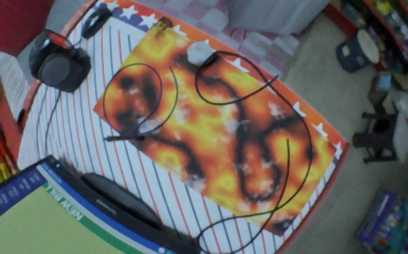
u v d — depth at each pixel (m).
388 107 0.862
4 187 0.120
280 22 0.978
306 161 0.309
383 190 1.010
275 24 1.015
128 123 0.312
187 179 0.308
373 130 1.113
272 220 0.304
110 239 0.199
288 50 1.139
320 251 1.065
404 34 0.486
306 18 0.856
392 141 0.675
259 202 0.306
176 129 0.312
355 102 1.123
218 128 0.311
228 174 0.308
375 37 0.853
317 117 0.314
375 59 0.777
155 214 0.300
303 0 0.694
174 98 0.314
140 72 0.317
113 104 0.315
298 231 0.290
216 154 0.310
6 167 0.287
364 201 1.083
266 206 0.305
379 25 0.807
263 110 0.313
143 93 0.315
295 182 0.307
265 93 0.315
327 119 1.117
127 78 0.317
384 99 0.931
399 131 0.632
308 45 1.142
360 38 0.782
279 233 0.303
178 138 0.311
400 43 0.595
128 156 0.311
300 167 0.309
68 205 0.203
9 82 0.313
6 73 0.315
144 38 0.320
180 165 0.309
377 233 0.783
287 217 0.304
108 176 0.309
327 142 0.310
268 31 1.124
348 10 0.885
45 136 0.307
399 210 0.746
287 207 0.305
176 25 0.322
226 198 0.306
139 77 0.317
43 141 0.312
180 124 0.312
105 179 0.299
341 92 1.126
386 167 1.095
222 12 1.152
